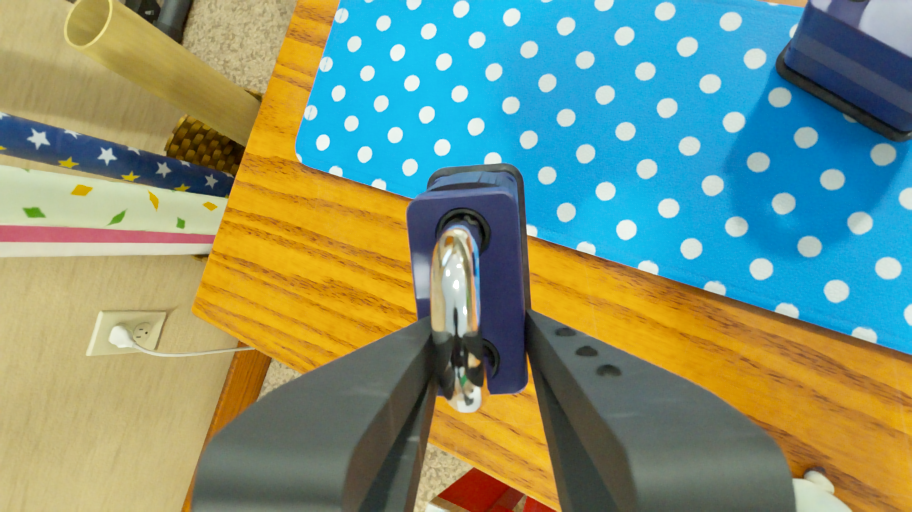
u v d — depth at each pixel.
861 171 0.214
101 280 0.785
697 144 0.236
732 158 0.231
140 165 0.683
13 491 0.772
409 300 0.282
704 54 0.238
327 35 0.312
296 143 0.309
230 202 0.327
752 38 0.232
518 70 0.267
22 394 0.738
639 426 0.076
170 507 1.075
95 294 0.784
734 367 0.229
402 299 0.284
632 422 0.077
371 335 0.288
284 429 0.076
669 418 0.078
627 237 0.243
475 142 0.272
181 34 1.319
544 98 0.261
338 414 0.082
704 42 0.238
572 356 0.106
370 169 0.291
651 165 0.242
